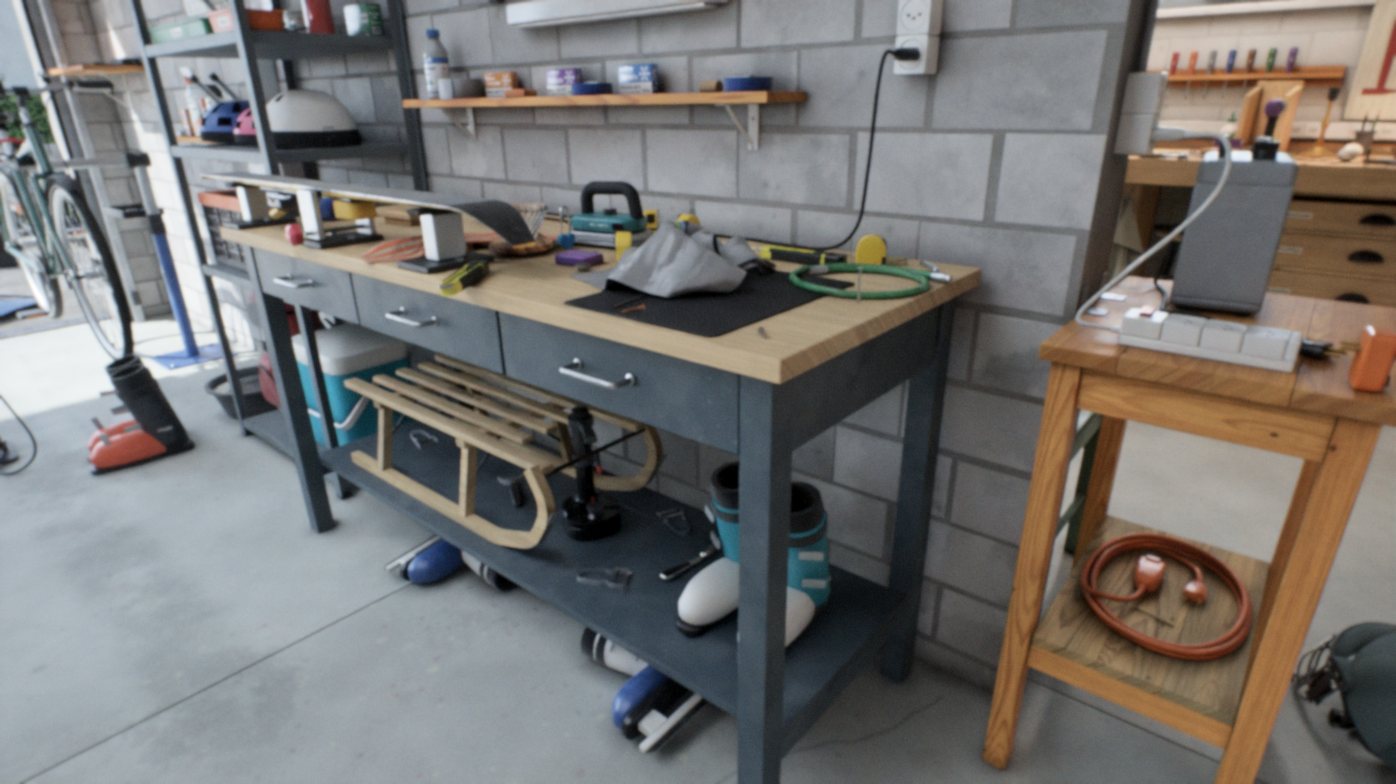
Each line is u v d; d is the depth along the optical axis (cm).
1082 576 131.8
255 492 234.8
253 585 189.1
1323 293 286.2
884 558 158.6
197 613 178.8
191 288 409.5
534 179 195.2
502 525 172.5
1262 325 112.2
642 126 166.2
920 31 117.5
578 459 155.5
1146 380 100.4
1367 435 86.2
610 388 102.5
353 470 199.6
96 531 214.3
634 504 180.6
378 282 144.4
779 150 145.4
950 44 119.4
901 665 152.5
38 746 141.8
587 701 150.9
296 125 201.9
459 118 208.1
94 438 254.6
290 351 193.6
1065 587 134.5
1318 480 90.7
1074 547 196.0
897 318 103.4
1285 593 96.4
